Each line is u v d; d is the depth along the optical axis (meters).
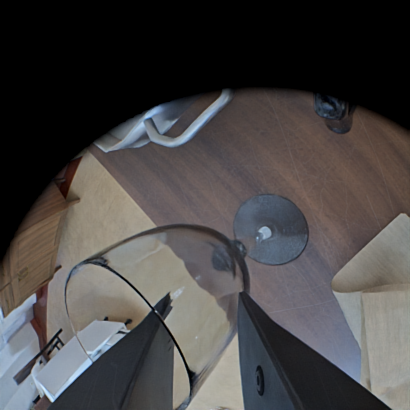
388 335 0.192
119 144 0.128
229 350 1.483
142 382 0.052
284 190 0.174
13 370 2.630
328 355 0.272
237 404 1.825
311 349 0.064
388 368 0.206
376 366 0.207
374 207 0.155
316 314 0.245
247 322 0.081
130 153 0.174
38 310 2.531
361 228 0.172
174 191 0.202
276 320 0.268
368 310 0.186
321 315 0.243
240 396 1.744
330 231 0.185
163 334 0.074
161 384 0.072
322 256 0.203
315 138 0.130
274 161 0.157
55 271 1.559
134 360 0.052
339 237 0.185
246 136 0.144
